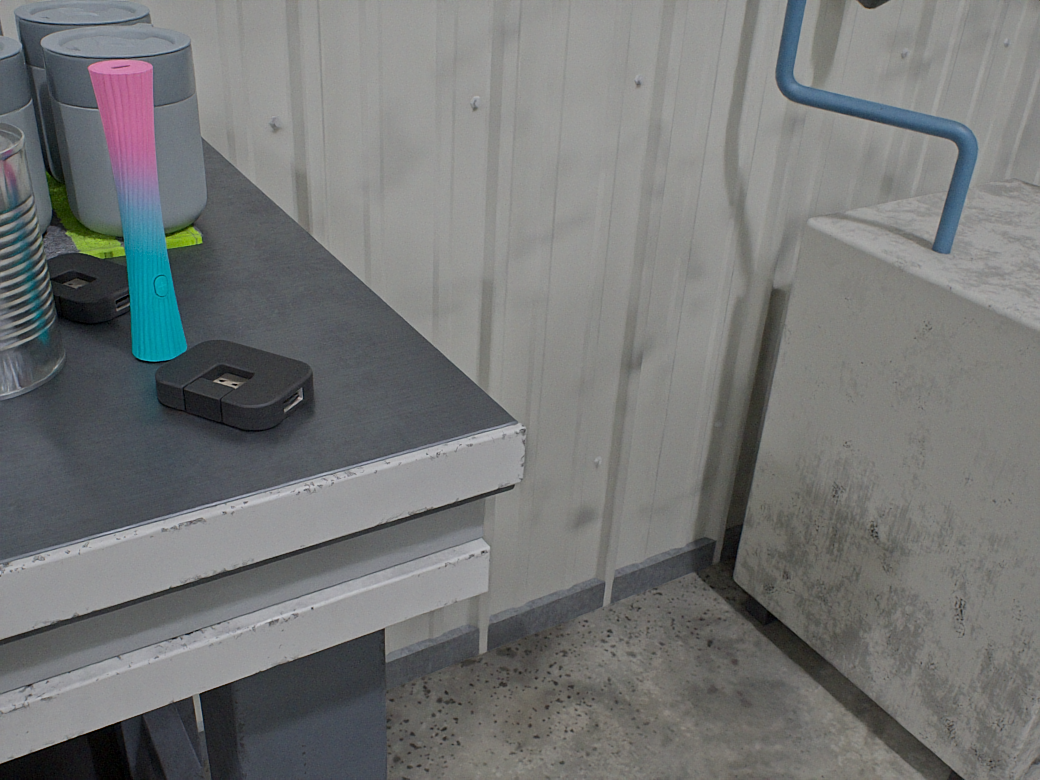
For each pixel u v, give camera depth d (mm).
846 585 1615
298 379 486
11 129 478
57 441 457
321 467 449
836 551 1617
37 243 480
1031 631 1343
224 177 766
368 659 594
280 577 475
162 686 459
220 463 448
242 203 721
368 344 550
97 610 418
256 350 509
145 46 620
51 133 692
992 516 1354
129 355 527
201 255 640
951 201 1378
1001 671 1399
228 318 568
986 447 1338
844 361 1513
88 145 608
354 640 581
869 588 1574
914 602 1503
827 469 1593
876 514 1528
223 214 702
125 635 446
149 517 414
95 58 582
